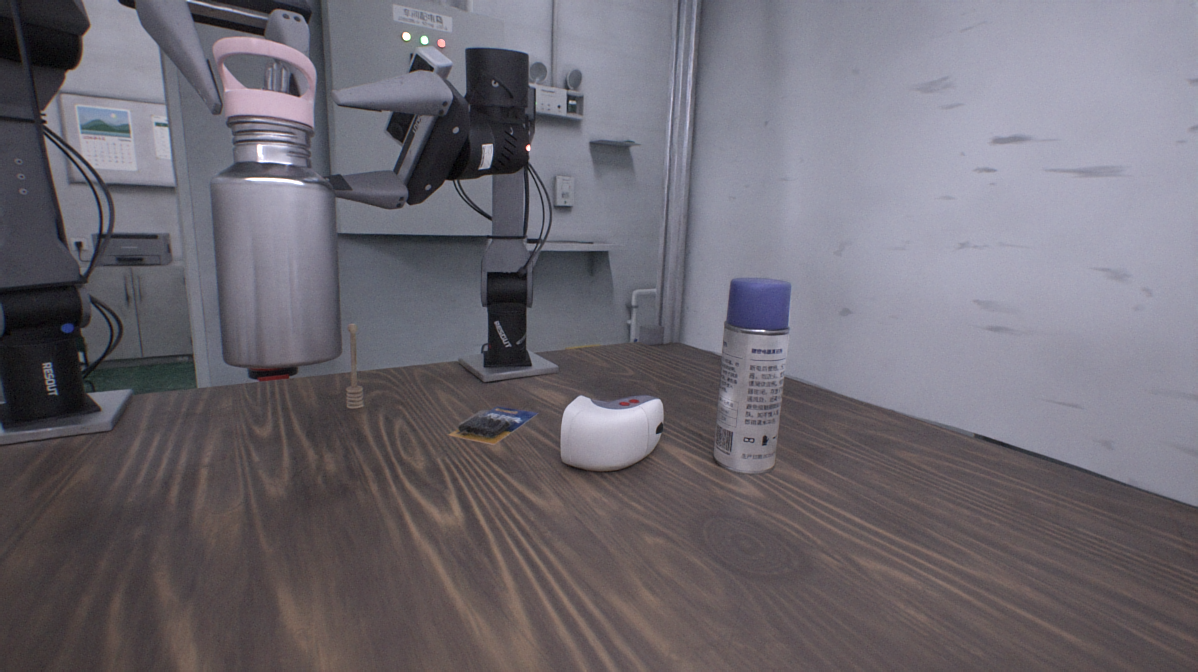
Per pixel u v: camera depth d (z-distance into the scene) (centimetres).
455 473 54.0
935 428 71.4
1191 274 52.2
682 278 113.8
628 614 35.6
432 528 44.5
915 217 73.5
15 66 53.5
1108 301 58.0
